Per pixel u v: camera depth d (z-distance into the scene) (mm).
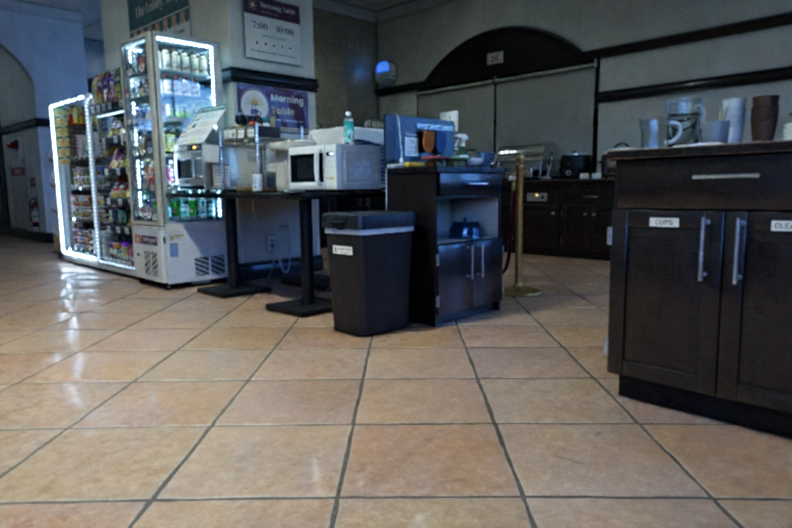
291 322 3371
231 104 4771
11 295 4365
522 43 7022
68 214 6363
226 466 1644
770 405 1776
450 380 2336
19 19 8167
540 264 5705
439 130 3667
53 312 3743
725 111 2033
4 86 9323
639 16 6094
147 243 4600
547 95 6868
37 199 8729
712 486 1518
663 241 1945
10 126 9297
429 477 1566
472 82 7747
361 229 2900
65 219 6347
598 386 2256
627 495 1473
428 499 1457
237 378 2394
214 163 4159
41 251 7423
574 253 6175
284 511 1413
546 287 4426
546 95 6877
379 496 1476
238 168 4290
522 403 2086
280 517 1388
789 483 1536
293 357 2678
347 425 1909
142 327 3302
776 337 1749
